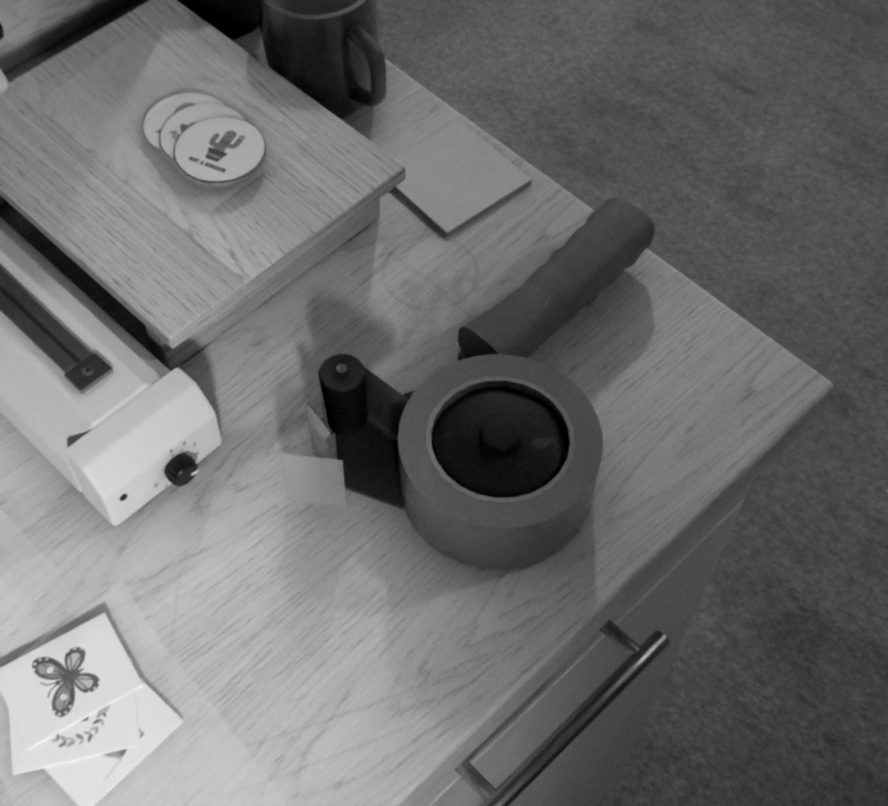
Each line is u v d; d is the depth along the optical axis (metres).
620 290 0.808
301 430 0.748
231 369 0.772
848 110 2.200
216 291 0.729
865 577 1.700
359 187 0.775
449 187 0.852
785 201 2.080
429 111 0.898
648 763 1.558
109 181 0.777
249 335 0.787
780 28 2.319
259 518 0.715
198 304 0.724
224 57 0.840
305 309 0.798
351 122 0.892
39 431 0.698
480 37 2.300
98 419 0.683
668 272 0.817
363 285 0.810
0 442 0.742
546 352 0.781
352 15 0.822
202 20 0.860
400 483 0.704
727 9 2.348
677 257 2.012
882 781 1.547
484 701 0.656
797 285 1.981
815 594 1.686
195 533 0.709
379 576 0.695
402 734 0.646
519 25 2.319
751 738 1.576
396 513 0.717
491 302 0.802
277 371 0.772
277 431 0.747
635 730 1.286
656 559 0.708
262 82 0.826
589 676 0.906
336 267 0.818
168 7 0.867
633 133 2.166
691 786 1.542
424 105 0.902
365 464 0.733
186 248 0.747
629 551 0.705
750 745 1.571
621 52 2.280
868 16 2.339
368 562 0.700
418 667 0.666
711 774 1.550
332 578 0.694
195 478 0.729
